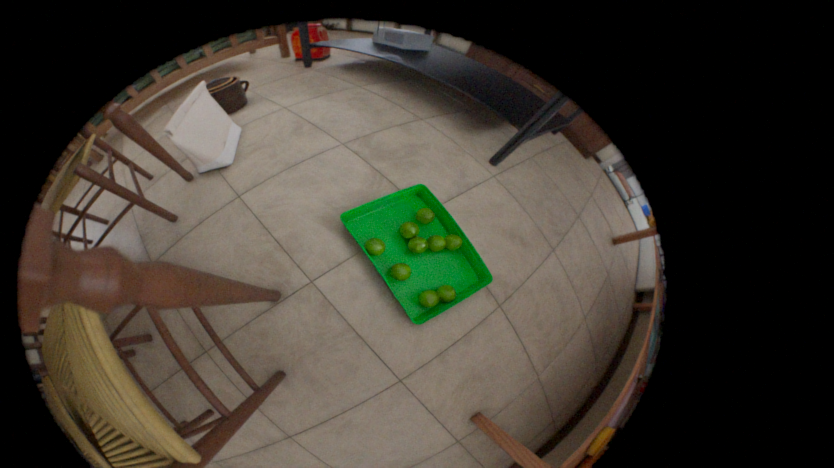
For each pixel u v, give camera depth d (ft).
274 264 1.994
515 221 2.041
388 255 1.994
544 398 1.913
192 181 2.052
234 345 1.949
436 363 1.948
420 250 1.842
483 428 1.621
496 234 2.027
